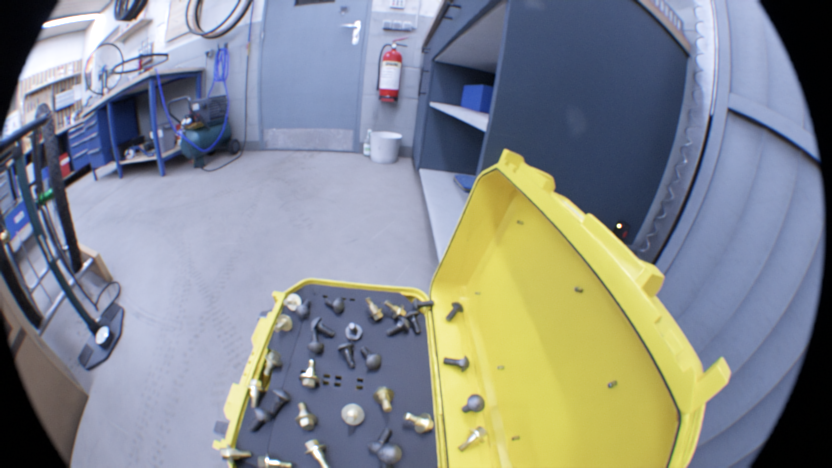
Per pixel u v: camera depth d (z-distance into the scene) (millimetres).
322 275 713
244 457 178
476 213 434
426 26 1404
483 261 487
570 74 315
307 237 869
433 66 1081
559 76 320
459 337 434
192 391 304
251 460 183
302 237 865
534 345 281
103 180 1122
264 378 338
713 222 239
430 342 425
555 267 286
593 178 425
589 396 164
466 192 1139
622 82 305
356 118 1793
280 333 394
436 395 328
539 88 335
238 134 1754
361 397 320
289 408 277
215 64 1312
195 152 1288
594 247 145
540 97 344
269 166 1514
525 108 356
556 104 348
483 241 467
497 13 322
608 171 414
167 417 220
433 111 1210
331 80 1608
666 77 271
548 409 208
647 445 71
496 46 563
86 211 657
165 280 531
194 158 1254
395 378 359
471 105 978
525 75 325
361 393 327
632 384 123
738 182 155
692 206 297
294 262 742
